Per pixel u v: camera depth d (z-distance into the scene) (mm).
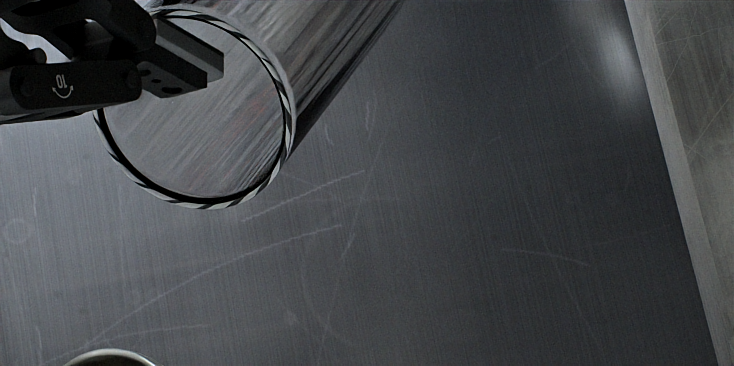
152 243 1032
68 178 1045
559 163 1054
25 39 1075
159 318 1017
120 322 1016
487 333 1018
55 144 1052
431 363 1011
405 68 1073
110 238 1033
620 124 1064
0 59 537
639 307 1025
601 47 1081
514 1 1090
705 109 631
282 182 1047
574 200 1047
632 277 1031
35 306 1018
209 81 625
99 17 570
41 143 1052
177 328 1015
